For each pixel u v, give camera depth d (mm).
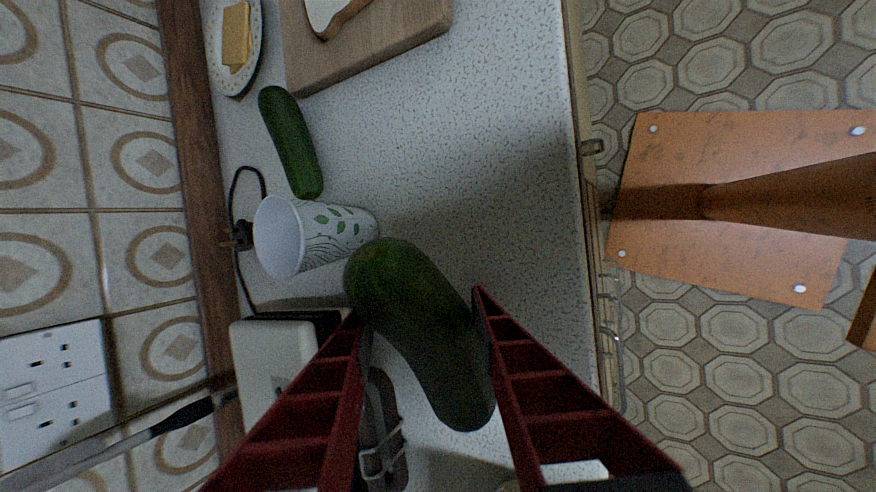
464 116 278
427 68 295
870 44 682
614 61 944
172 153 496
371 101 337
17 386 335
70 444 365
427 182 306
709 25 822
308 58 359
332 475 83
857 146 696
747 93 794
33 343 347
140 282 450
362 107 345
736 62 800
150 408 448
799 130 741
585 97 764
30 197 372
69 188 399
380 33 298
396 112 320
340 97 363
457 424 174
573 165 234
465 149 280
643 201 924
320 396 101
